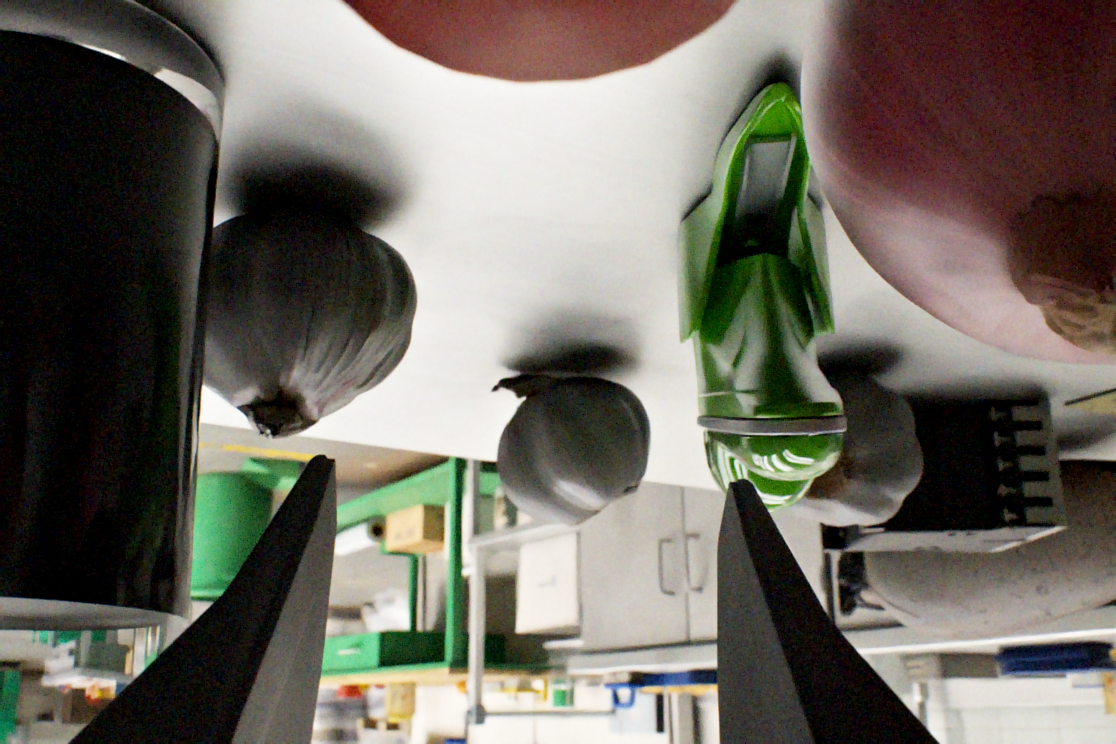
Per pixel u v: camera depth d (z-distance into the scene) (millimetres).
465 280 278
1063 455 474
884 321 309
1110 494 426
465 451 455
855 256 265
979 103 108
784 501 229
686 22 63
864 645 2019
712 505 2474
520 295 288
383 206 237
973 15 107
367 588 9024
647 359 340
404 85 192
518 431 340
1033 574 443
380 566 7714
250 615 118
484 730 4409
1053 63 103
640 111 201
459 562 3597
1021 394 381
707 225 229
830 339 323
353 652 4122
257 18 172
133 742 102
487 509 4081
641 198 235
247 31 176
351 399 244
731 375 209
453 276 275
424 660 4036
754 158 209
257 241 224
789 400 178
